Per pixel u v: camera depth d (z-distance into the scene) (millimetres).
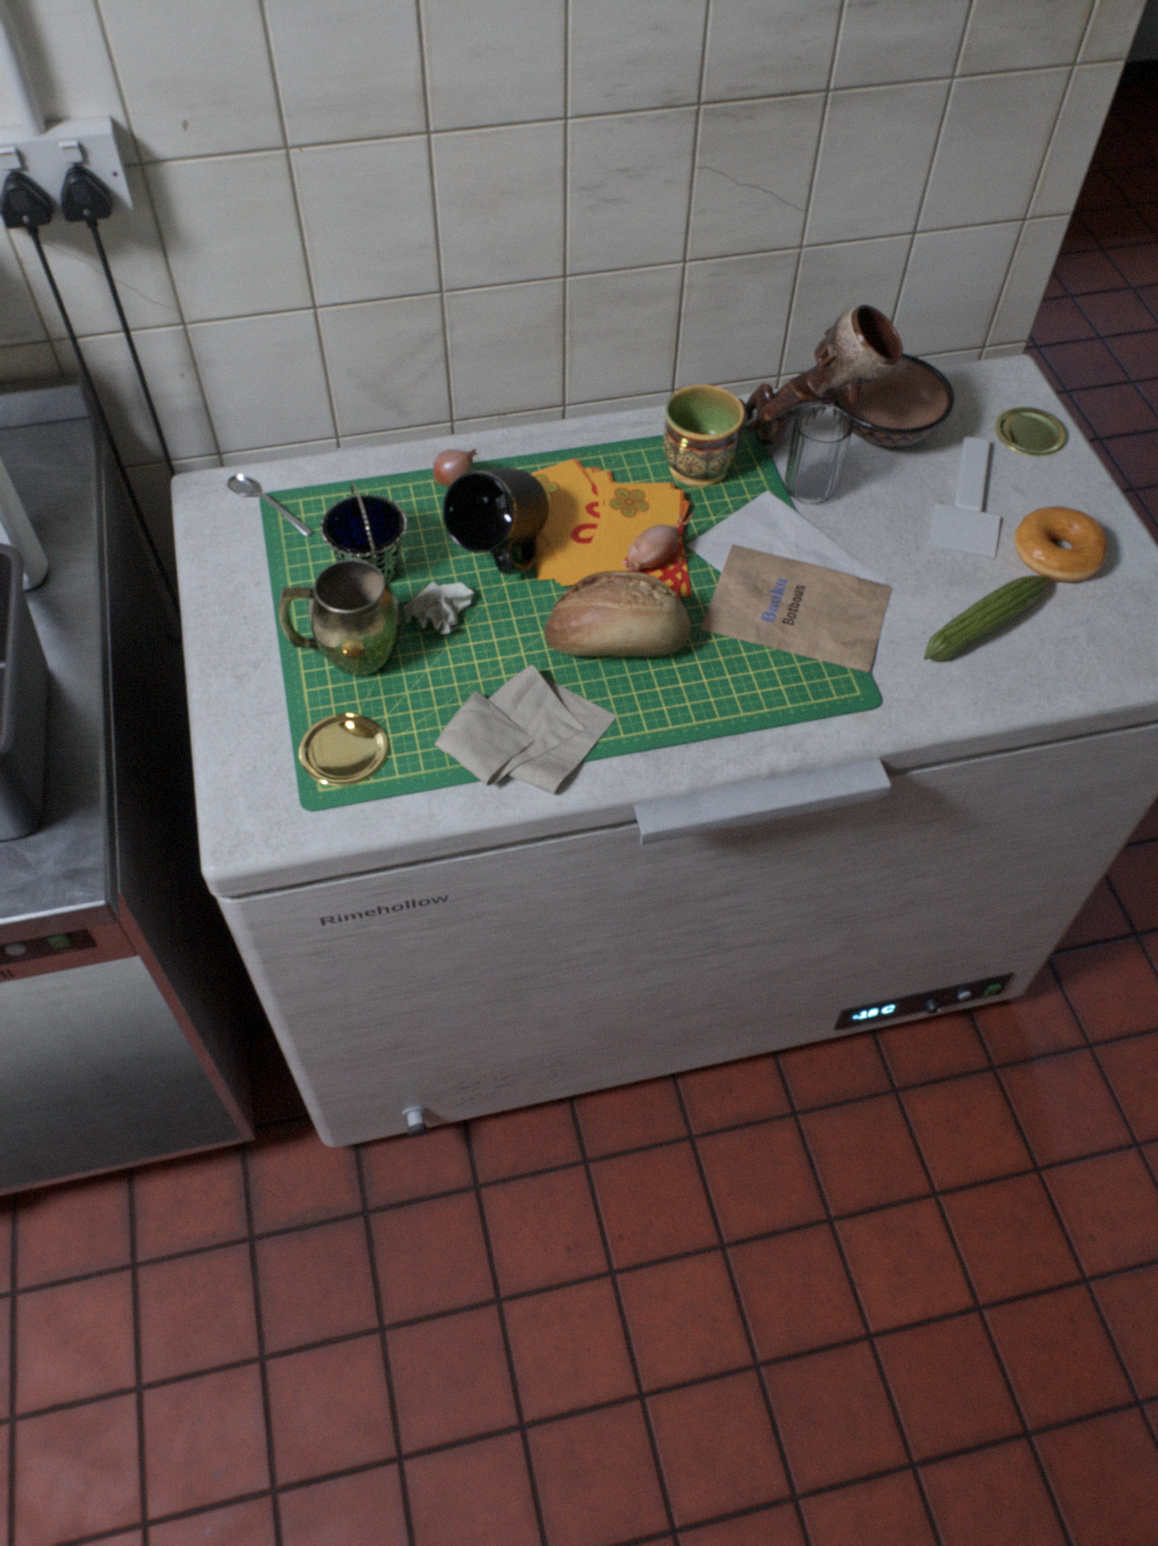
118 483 1693
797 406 1519
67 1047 1494
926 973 1887
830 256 1705
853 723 1364
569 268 1628
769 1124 1986
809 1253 1879
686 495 1547
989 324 1863
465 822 1286
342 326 1619
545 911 1466
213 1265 1851
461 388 1737
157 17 1289
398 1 1329
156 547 1835
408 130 1439
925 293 1791
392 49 1366
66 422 1586
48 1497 1683
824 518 1535
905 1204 1922
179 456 1719
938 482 1575
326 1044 1610
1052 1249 1890
